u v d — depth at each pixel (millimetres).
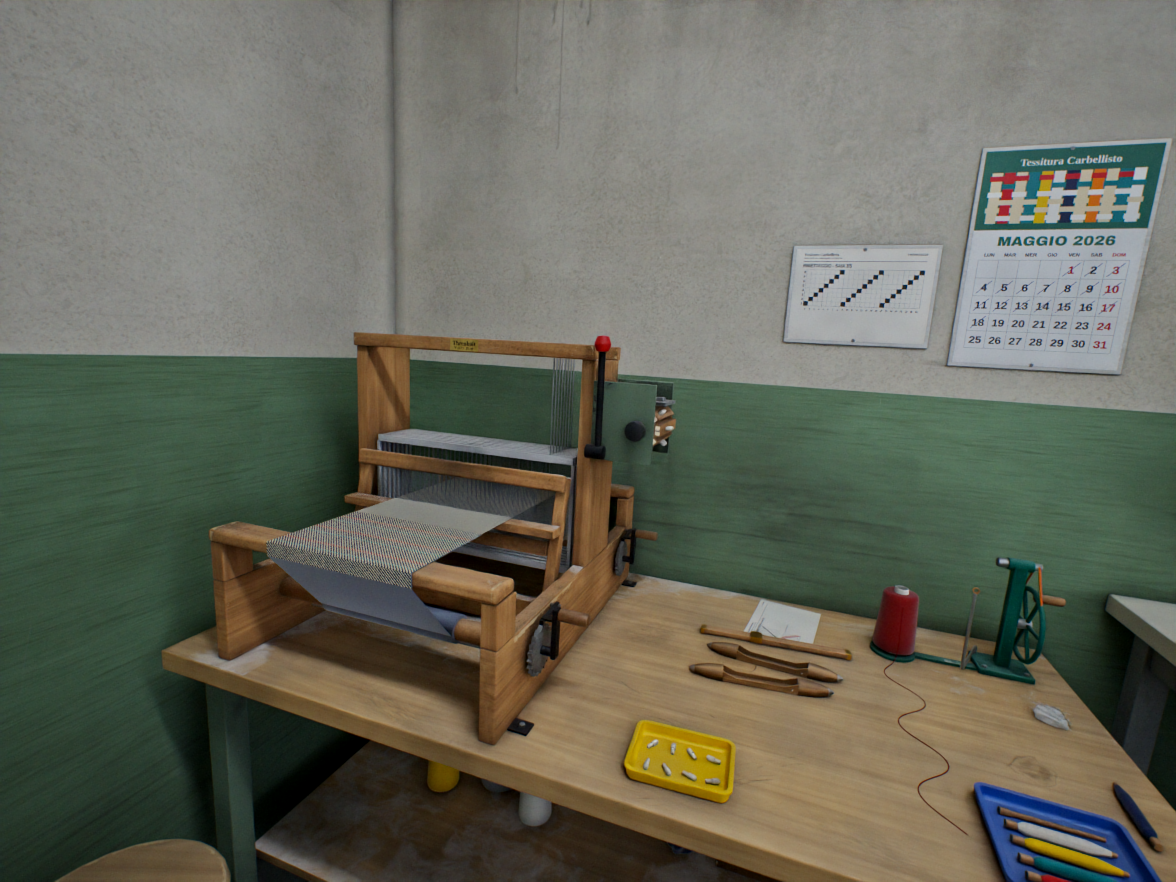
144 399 1078
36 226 900
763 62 1279
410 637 1160
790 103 1273
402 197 1647
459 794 1432
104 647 1060
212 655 1055
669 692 1023
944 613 1322
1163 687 1120
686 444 1470
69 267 946
